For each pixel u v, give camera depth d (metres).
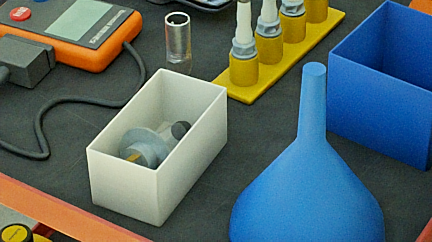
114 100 0.898
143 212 0.782
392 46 0.894
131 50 0.932
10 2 0.970
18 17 0.945
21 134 0.867
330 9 0.983
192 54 0.944
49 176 0.828
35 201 0.785
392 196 0.804
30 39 0.930
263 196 0.743
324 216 0.727
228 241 0.772
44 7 0.962
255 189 0.756
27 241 0.985
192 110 0.851
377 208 0.766
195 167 0.811
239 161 0.837
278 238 0.733
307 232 0.727
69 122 0.877
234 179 0.821
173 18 0.867
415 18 0.866
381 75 0.800
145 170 0.756
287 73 0.921
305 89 0.697
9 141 0.860
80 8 0.959
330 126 0.858
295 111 0.882
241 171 0.828
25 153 0.841
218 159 0.839
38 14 0.954
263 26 0.902
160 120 0.866
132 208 0.785
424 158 0.816
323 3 0.956
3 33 0.944
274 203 0.735
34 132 0.868
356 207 0.739
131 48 0.933
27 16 0.947
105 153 0.798
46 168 0.835
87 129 0.870
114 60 0.940
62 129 0.870
